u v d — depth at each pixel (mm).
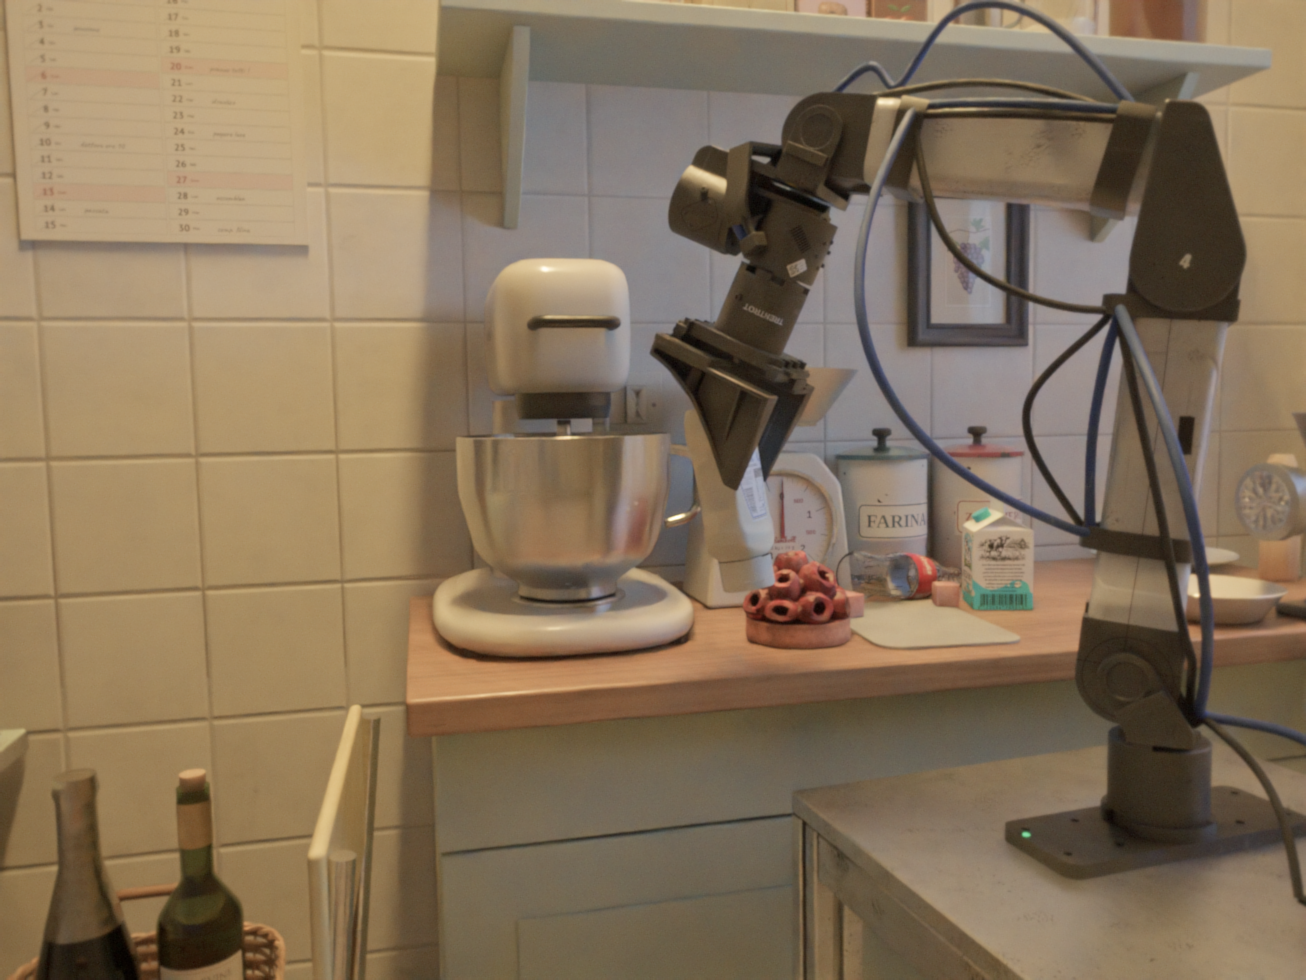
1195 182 598
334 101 1127
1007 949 538
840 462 1223
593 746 835
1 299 1066
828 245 742
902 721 899
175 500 1119
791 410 803
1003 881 615
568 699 776
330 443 1152
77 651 1107
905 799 747
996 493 622
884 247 1290
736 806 868
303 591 1157
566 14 983
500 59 1098
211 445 1123
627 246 1214
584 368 878
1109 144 620
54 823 1114
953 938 571
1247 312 1422
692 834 861
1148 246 612
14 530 1084
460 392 1181
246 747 1155
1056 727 935
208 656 1139
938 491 1253
